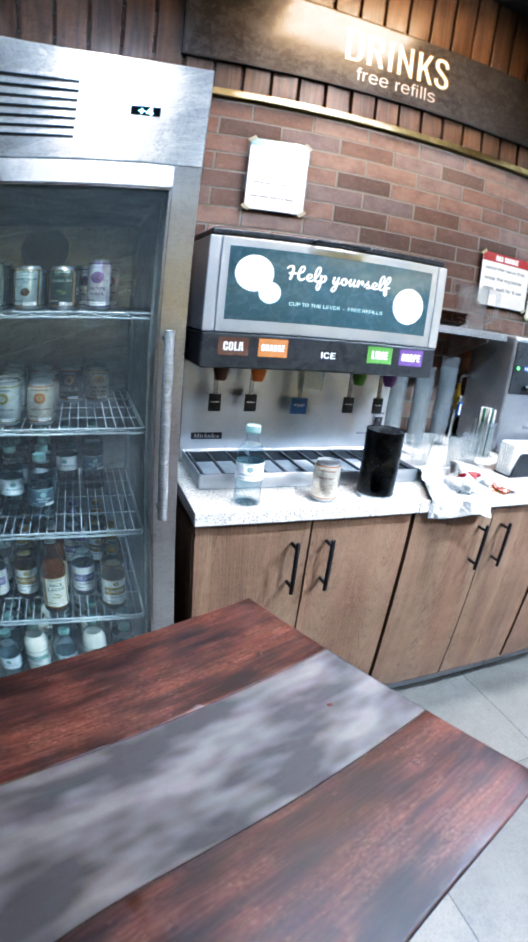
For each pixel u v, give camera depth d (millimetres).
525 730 1588
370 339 1361
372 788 588
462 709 1709
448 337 2099
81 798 532
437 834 513
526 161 1849
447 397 2216
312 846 497
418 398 2170
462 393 2233
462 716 1672
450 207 1863
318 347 1325
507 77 1646
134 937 380
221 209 1624
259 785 587
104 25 1226
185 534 1331
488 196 1890
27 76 756
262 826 523
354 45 1445
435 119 1665
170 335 1003
